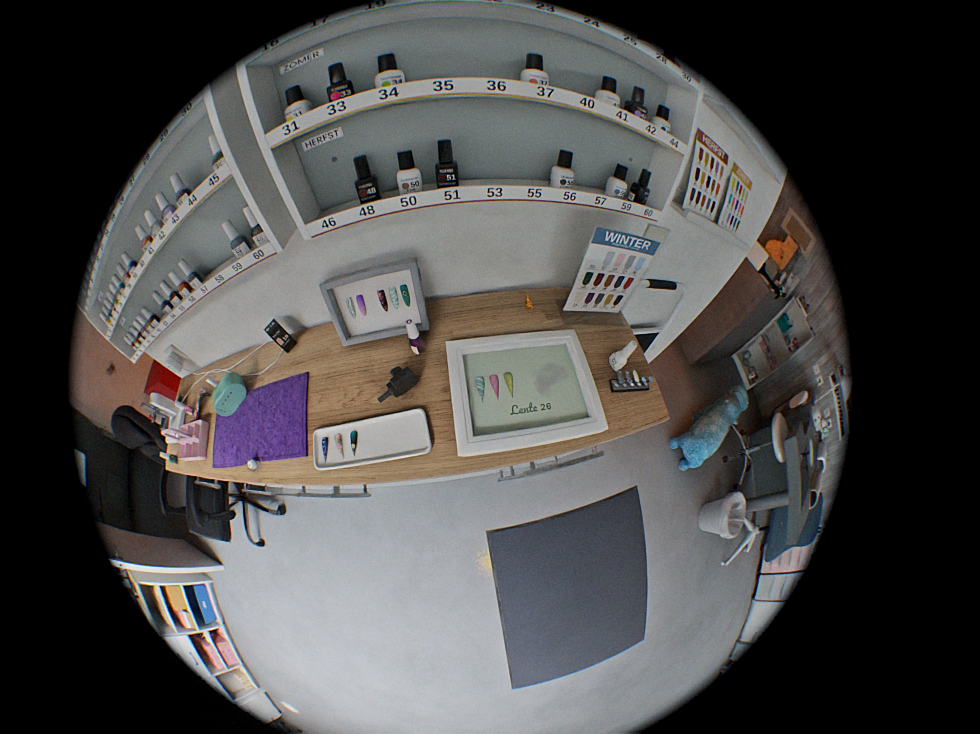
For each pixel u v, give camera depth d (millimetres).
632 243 292
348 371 436
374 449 368
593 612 748
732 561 588
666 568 777
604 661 537
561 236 388
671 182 182
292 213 204
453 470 354
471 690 547
